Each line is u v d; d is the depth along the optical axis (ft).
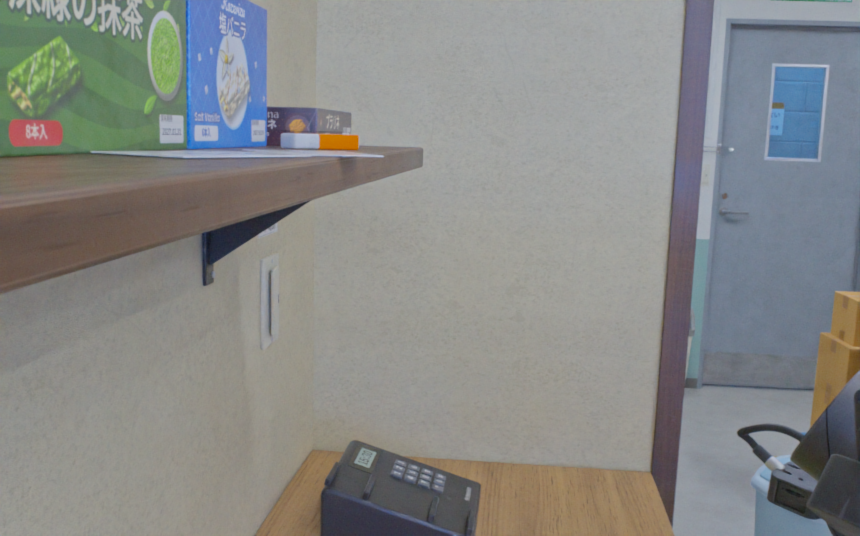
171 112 1.793
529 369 4.631
